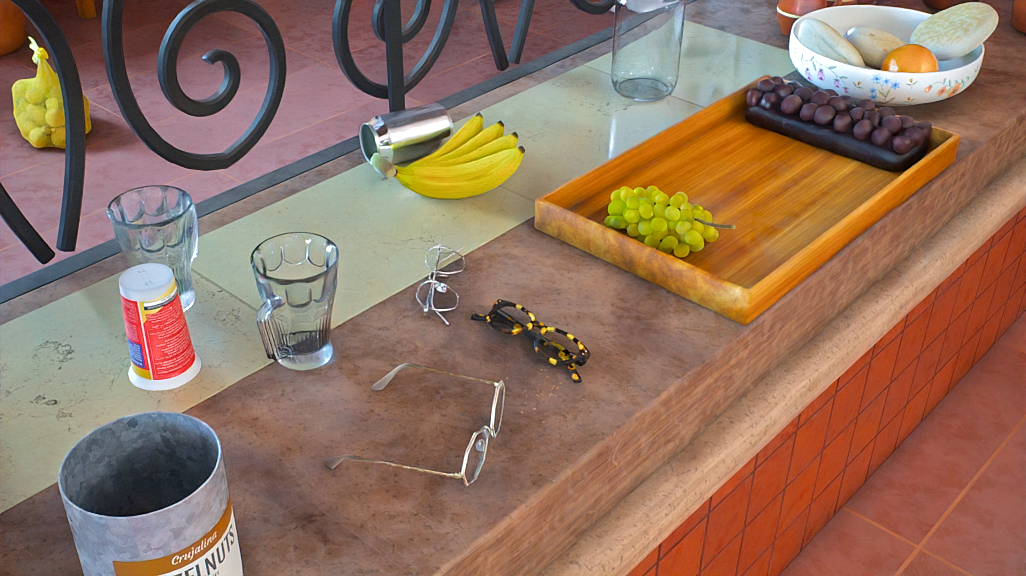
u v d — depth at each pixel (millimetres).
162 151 1322
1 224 2537
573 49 1858
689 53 1819
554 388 1101
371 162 1367
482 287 1248
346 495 976
